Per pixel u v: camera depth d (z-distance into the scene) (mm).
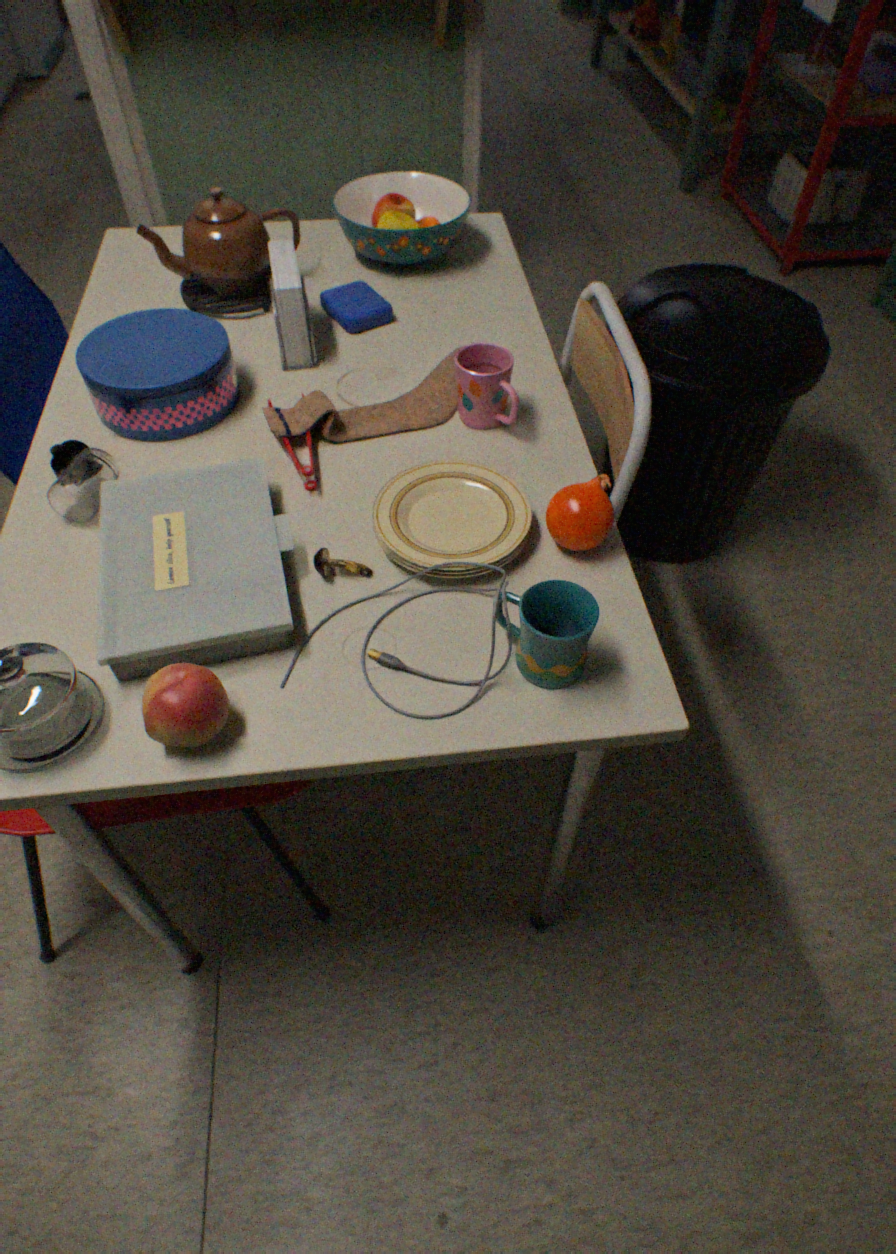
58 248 2987
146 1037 1273
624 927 1394
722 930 1392
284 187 2328
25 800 739
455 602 893
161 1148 1178
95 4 1955
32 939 1369
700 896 1431
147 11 1974
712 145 3258
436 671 831
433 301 1319
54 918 1392
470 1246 1109
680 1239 1117
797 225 2777
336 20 2035
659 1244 1113
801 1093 1234
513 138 3745
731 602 1885
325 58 2096
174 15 1987
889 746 1636
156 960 1349
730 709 1690
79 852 943
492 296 1332
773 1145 1189
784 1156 1181
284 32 2041
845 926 1399
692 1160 1176
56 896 1417
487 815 1527
